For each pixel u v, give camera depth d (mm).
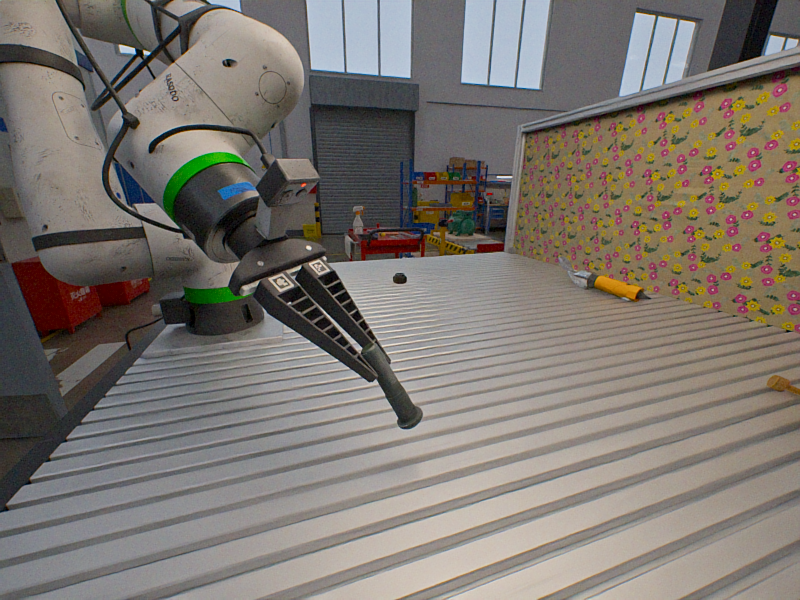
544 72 9367
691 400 462
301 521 306
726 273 785
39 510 304
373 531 294
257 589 244
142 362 565
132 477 339
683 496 321
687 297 869
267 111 367
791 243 677
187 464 355
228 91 334
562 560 263
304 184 296
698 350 606
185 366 558
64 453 370
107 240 498
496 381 508
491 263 1327
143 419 424
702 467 350
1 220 2548
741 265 757
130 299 3577
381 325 719
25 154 455
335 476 341
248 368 546
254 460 360
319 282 346
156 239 536
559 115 1178
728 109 753
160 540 278
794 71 651
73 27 289
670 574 253
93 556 266
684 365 554
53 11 476
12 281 1419
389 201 9255
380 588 244
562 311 801
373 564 262
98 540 284
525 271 1200
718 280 801
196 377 520
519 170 1437
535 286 1008
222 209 307
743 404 453
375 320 746
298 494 320
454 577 251
